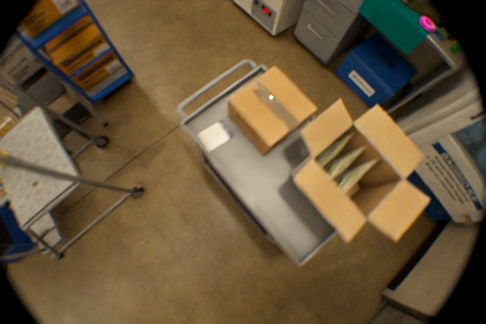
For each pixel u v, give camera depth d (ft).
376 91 5.726
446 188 4.288
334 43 5.483
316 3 5.058
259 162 2.937
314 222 2.775
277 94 2.634
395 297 4.676
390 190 2.090
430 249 5.063
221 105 3.114
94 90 5.461
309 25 5.638
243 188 2.855
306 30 5.937
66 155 3.350
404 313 4.311
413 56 5.618
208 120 3.059
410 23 3.588
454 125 3.358
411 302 4.167
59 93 4.627
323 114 2.053
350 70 5.995
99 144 5.653
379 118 2.145
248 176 2.892
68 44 4.355
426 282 4.295
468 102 3.030
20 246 4.675
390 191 2.073
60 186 3.227
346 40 5.613
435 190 4.609
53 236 4.577
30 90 4.644
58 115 4.039
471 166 3.455
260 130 2.529
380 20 4.062
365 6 4.112
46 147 3.363
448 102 3.565
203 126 3.037
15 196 3.166
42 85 4.674
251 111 2.580
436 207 5.086
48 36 3.500
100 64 5.077
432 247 5.060
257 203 2.816
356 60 5.617
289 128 2.536
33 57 5.291
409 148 2.075
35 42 3.475
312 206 2.820
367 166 2.206
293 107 2.601
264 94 2.629
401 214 1.901
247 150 2.972
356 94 6.400
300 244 2.711
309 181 1.989
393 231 1.848
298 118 2.573
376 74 5.411
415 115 4.801
